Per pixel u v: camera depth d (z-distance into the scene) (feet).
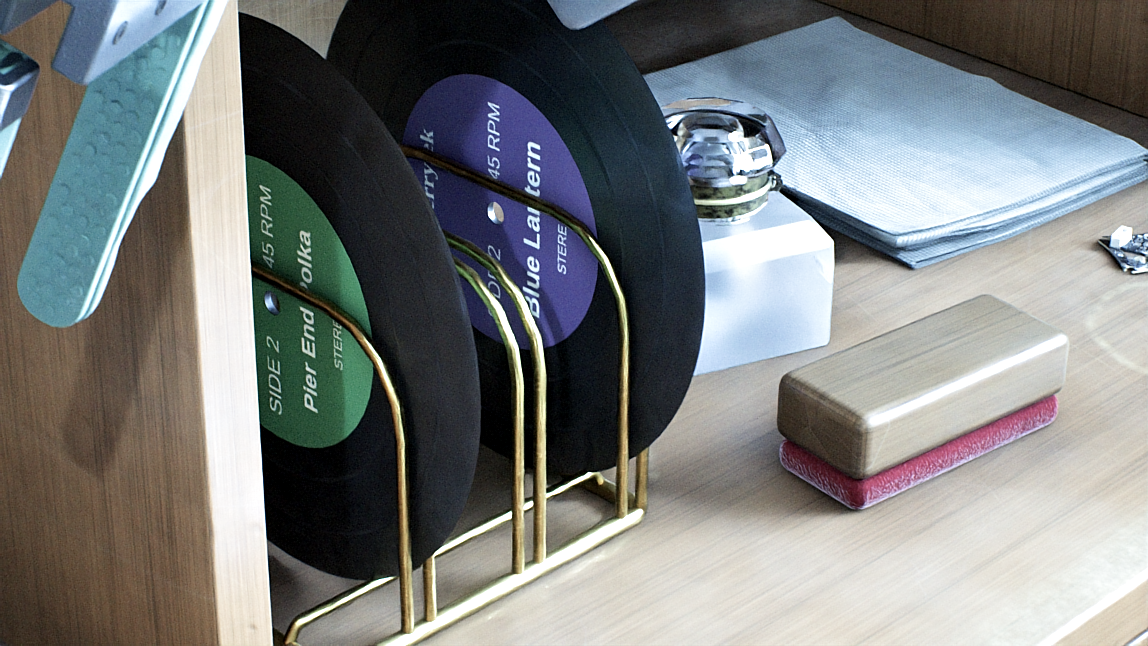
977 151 3.371
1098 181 3.312
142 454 2.078
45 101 2.012
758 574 2.532
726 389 2.868
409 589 2.383
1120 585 2.513
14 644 2.391
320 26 3.493
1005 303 2.804
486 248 2.629
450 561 2.551
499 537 2.591
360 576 2.460
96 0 1.370
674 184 2.394
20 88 1.388
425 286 2.230
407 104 2.647
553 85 2.472
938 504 2.651
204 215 1.917
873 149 3.377
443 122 2.613
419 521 2.355
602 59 2.409
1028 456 2.738
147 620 2.168
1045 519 2.624
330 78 2.232
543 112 2.496
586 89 2.439
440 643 2.423
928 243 3.174
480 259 2.423
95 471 2.150
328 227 2.306
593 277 2.521
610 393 2.562
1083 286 3.103
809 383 2.640
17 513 2.291
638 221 2.447
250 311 1.986
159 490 2.076
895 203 3.221
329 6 3.491
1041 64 3.681
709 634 2.439
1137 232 3.242
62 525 2.230
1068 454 2.742
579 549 2.549
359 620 2.456
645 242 2.450
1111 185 3.349
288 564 2.543
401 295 2.260
